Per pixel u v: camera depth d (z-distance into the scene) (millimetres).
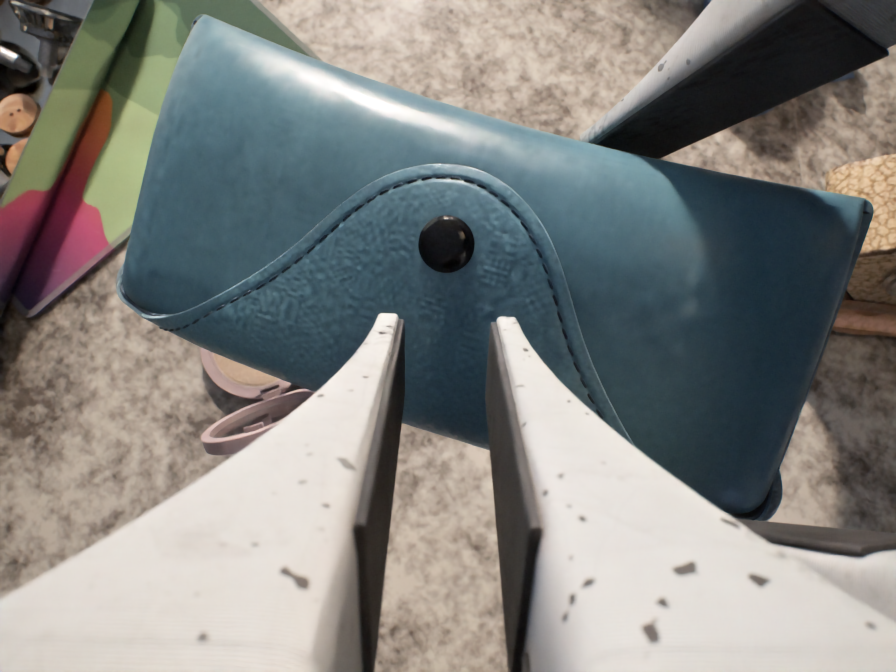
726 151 446
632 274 121
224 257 136
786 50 105
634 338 122
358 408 75
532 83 454
